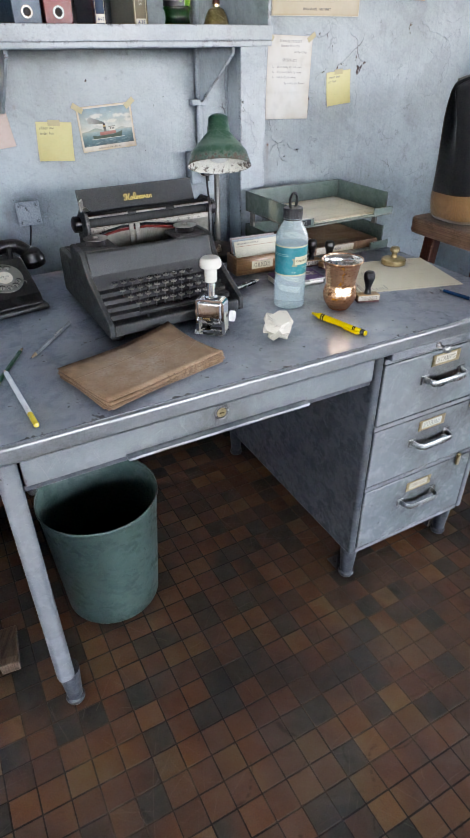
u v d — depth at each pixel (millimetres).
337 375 1120
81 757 1159
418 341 1138
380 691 1270
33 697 1268
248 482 1890
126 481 1487
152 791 1104
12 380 960
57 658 1126
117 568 1308
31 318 1213
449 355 1253
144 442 972
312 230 1680
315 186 1694
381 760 1147
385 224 2085
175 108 1539
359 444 1287
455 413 1377
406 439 1332
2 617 1449
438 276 1401
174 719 1222
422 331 1138
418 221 1576
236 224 1737
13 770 1139
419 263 1488
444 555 1607
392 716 1222
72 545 1247
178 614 1450
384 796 1091
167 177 1620
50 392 947
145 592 1428
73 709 1244
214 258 1052
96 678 1305
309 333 1132
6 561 1609
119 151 1525
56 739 1190
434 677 1296
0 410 902
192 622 1429
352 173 1910
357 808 1075
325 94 1726
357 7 1639
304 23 1593
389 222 2090
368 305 1251
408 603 1470
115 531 1232
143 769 1138
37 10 1104
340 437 1349
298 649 1361
